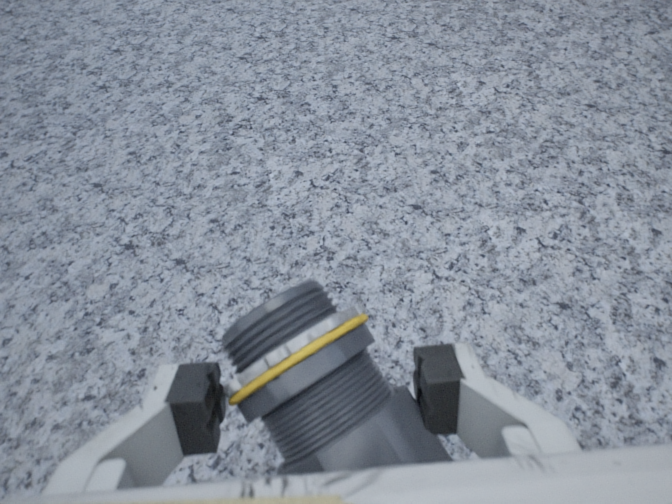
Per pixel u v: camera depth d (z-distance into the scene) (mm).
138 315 285
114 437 105
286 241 317
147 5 515
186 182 352
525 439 99
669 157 359
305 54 452
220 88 422
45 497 84
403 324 279
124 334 278
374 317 282
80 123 396
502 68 432
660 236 314
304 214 331
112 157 370
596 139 372
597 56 441
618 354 265
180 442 121
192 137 383
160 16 500
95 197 345
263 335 121
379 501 79
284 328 122
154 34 479
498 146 370
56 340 276
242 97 413
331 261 307
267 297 291
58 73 440
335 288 294
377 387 124
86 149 376
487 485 81
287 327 122
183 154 371
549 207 331
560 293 289
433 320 280
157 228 326
